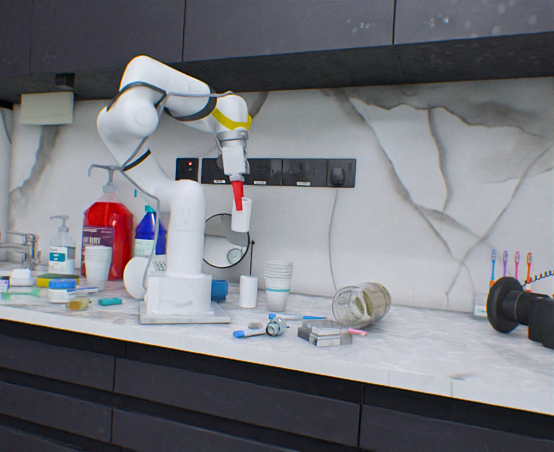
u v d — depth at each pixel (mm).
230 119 1017
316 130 1373
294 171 1387
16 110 1804
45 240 1746
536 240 1166
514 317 963
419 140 1268
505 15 880
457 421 711
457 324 1069
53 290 1038
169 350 896
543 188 1162
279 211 1412
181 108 958
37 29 1301
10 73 1337
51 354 960
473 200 1219
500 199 1196
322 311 1134
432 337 921
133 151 995
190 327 887
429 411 726
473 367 729
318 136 1370
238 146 1036
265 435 824
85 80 1425
